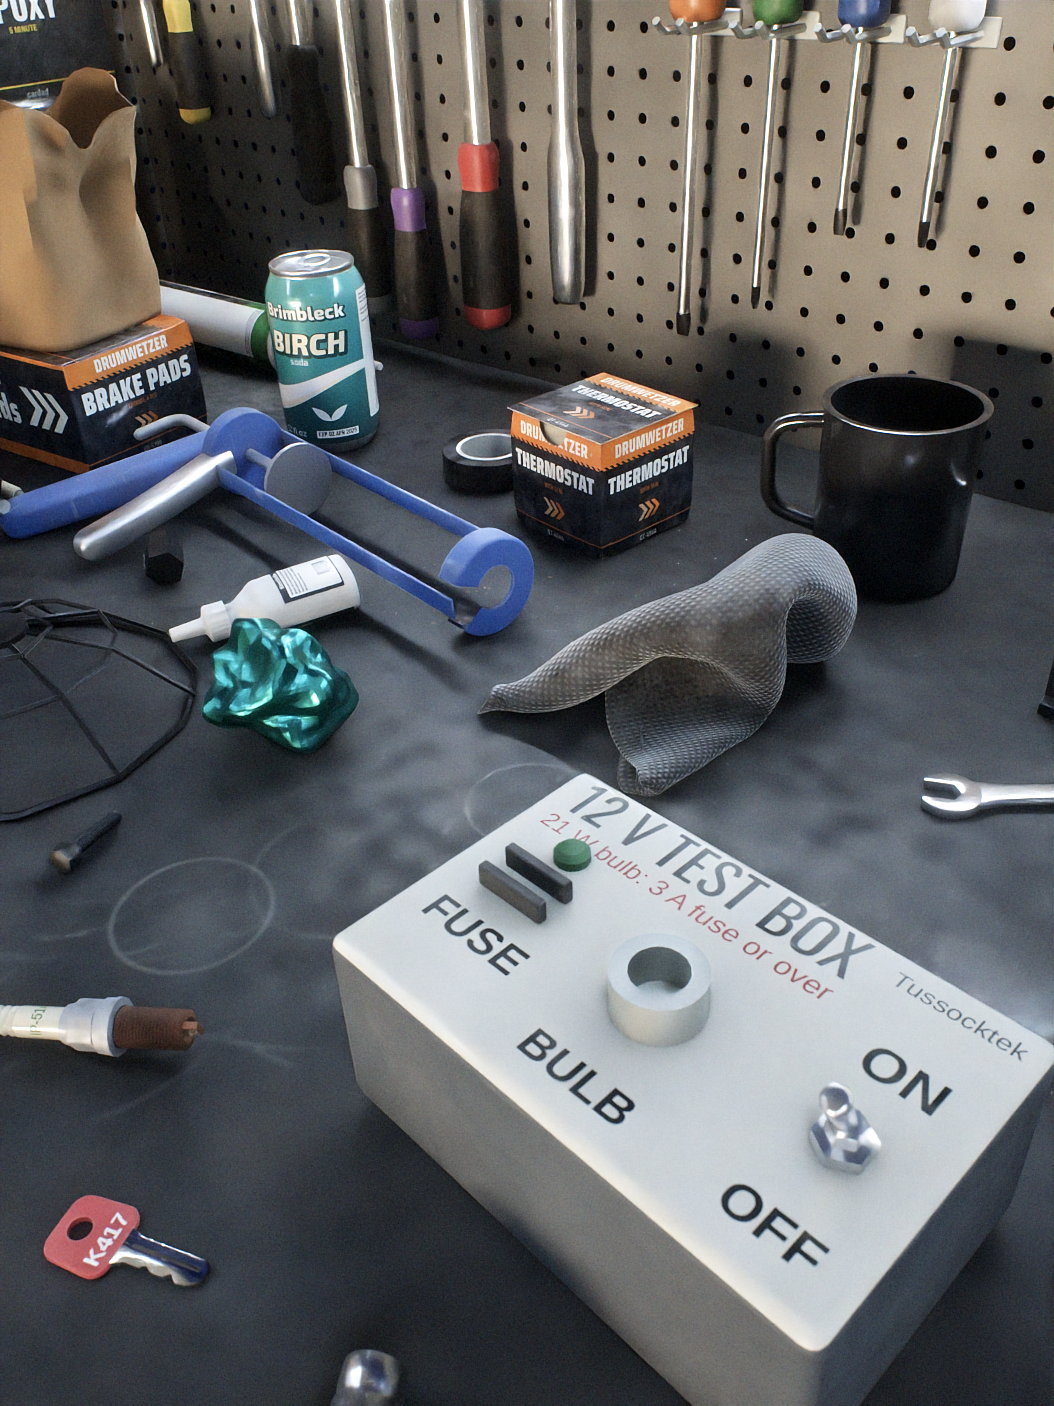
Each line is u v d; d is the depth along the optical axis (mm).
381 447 828
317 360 778
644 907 350
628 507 674
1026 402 684
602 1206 287
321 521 736
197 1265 341
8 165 713
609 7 742
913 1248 268
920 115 650
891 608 624
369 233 933
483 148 822
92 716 573
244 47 969
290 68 904
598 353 873
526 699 548
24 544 727
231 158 1043
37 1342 327
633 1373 314
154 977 435
